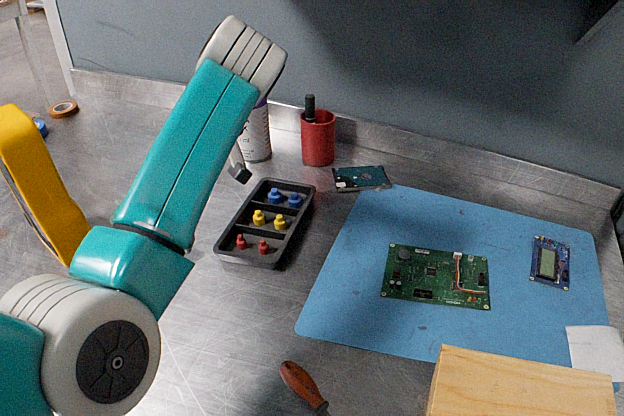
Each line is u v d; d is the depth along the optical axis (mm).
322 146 677
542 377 433
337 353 473
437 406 374
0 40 2086
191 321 434
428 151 795
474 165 817
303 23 621
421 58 675
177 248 269
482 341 548
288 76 690
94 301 192
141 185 243
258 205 579
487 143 800
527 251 707
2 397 136
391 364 486
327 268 554
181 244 266
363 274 566
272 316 477
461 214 725
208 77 282
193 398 377
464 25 634
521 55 670
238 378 410
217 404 383
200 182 278
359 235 616
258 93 322
